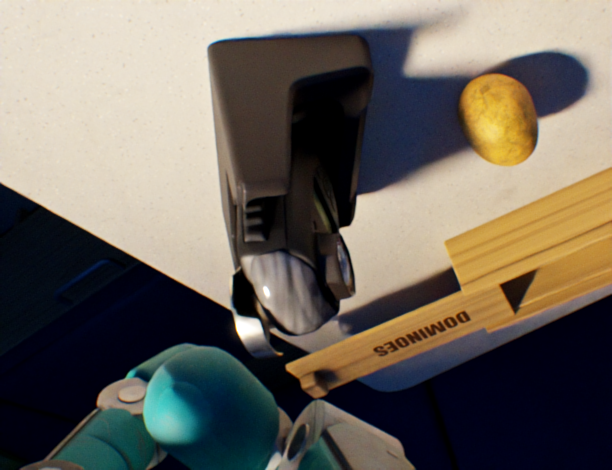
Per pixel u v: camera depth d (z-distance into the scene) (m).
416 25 0.329
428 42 0.338
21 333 1.059
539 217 0.448
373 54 0.338
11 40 0.297
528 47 0.352
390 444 0.119
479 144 0.347
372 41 0.332
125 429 0.145
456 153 0.406
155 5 0.296
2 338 1.130
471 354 0.624
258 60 0.308
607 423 0.863
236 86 0.296
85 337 0.992
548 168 0.433
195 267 0.447
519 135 0.336
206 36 0.313
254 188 0.263
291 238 0.284
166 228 0.412
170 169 0.374
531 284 0.491
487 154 0.351
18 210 1.368
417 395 1.035
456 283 0.522
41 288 1.127
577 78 0.376
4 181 0.359
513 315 0.487
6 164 0.350
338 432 0.109
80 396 1.120
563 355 0.928
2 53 0.301
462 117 0.348
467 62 0.353
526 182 0.440
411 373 0.632
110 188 0.377
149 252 0.426
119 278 0.971
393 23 0.326
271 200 0.295
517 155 0.347
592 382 0.893
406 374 0.632
